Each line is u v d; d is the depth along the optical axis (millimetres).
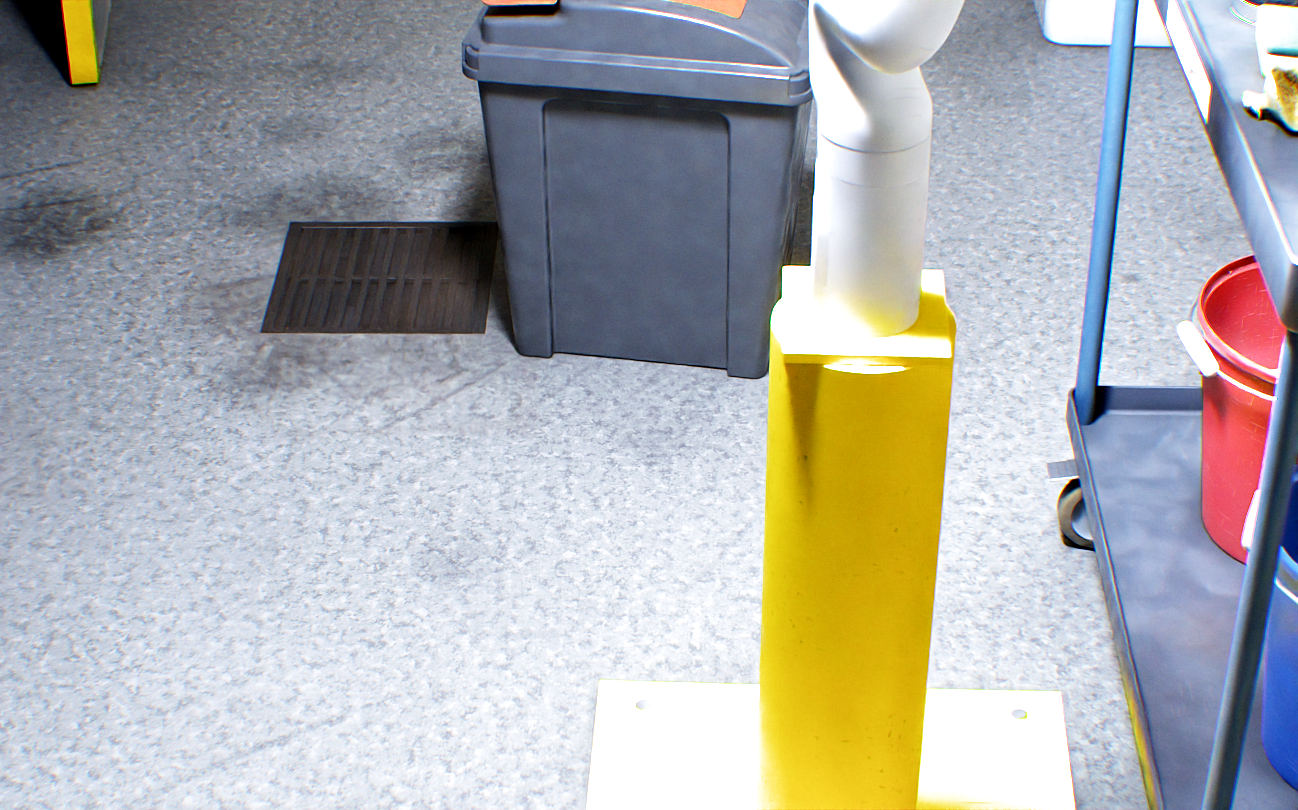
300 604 2742
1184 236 3430
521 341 3155
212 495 2916
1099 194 2622
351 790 2486
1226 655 2438
